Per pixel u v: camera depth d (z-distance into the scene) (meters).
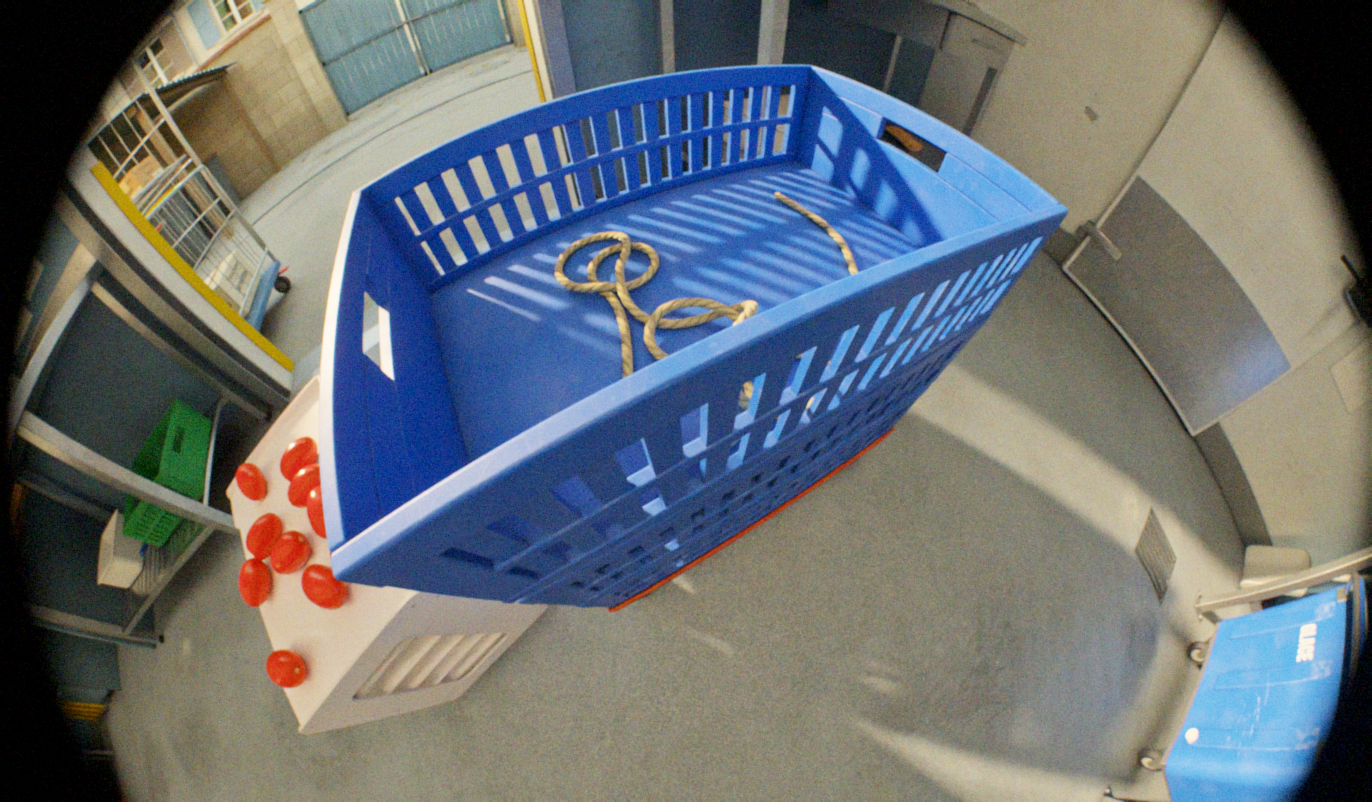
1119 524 0.730
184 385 0.553
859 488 0.795
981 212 0.310
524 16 0.569
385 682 0.387
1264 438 0.487
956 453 0.828
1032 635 0.637
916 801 0.510
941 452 0.829
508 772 0.546
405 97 3.109
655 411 0.141
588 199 0.408
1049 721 0.542
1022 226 0.194
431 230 0.320
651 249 0.383
